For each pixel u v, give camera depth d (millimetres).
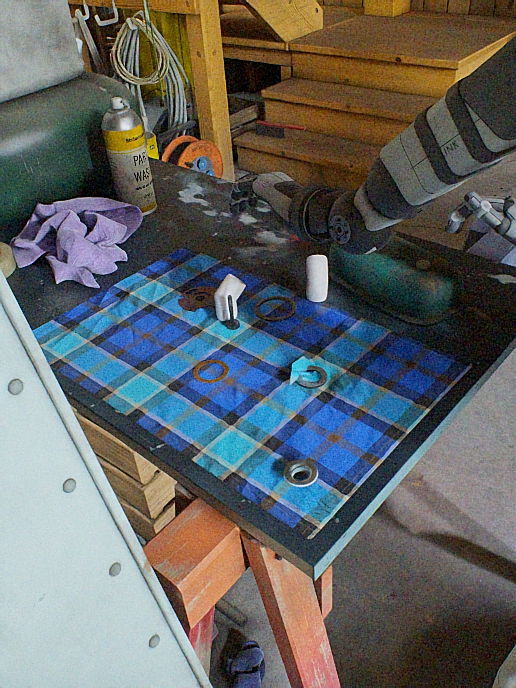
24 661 455
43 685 469
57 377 738
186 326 800
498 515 1508
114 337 793
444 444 1700
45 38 1027
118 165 1016
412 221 2735
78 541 477
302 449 619
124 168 1018
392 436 625
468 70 2938
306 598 635
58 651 475
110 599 505
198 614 576
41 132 1002
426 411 649
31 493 445
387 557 1440
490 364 702
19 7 977
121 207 1027
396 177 560
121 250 959
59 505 462
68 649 481
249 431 643
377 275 799
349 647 1282
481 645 1266
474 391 686
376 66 3078
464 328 758
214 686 1240
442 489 1581
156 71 2873
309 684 674
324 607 667
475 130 466
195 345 766
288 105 3230
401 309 783
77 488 472
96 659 501
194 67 2837
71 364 755
